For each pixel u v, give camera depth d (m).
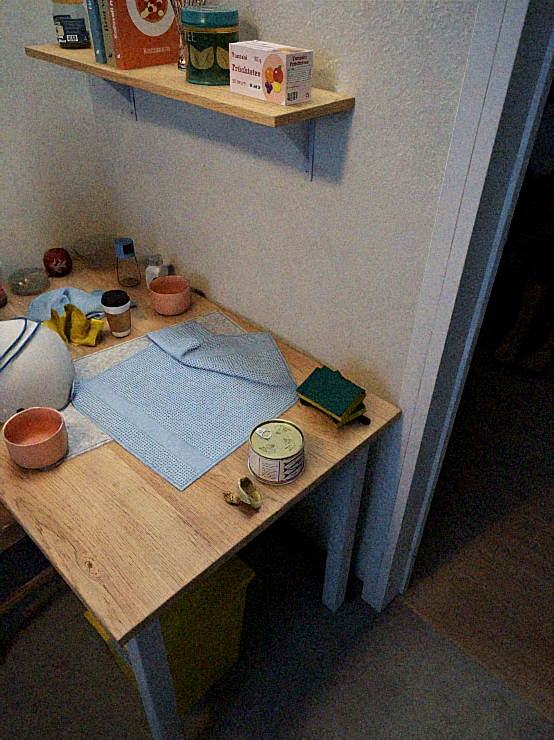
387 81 0.925
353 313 1.206
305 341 1.360
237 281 1.449
